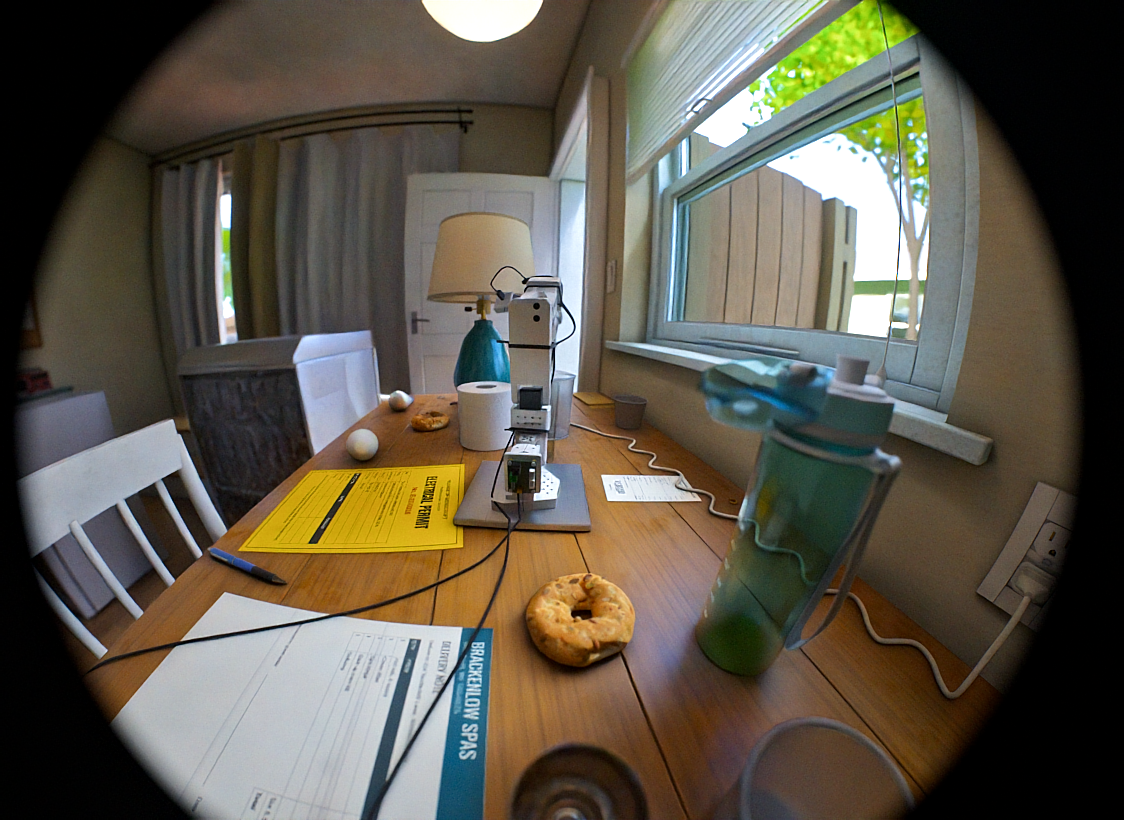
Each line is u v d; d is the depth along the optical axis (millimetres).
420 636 205
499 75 1468
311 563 260
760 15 246
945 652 128
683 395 665
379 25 921
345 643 185
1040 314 90
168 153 1242
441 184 1654
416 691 161
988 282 127
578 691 172
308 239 1711
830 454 120
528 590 264
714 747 125
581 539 339
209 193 1430
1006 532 116
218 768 75
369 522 340
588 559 307
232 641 155
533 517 360
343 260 1927
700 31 380
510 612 239
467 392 545
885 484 104
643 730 142
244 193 1435
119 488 204
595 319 1162
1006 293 114
